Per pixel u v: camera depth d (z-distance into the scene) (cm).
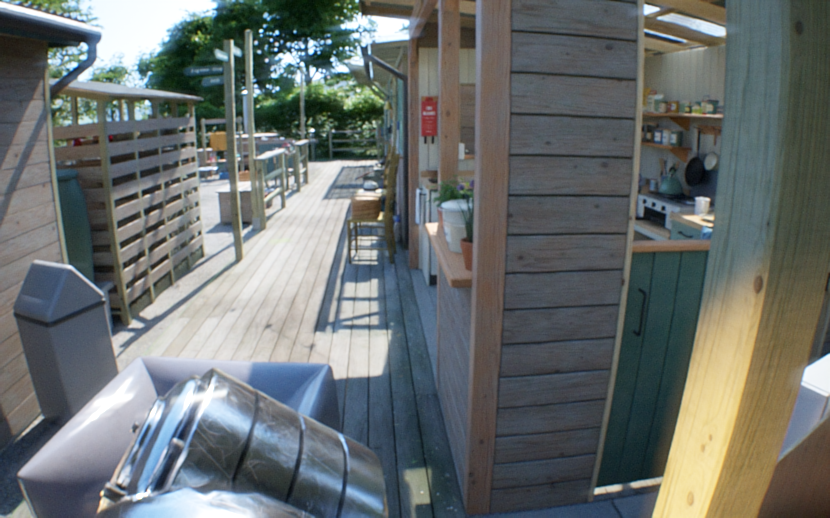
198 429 15.3
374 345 340.7
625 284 167.5
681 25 340.5
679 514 50.9
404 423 252.1
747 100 40.3
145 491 13.9
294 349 332.3
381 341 346.9
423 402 271.7
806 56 34.8
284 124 1791.4
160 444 15.0
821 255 39.8
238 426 16.5
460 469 205.9
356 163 1597.7
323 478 17.2
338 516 16.7
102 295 237.0
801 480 64.3
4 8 167.1
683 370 185.3
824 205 38.5
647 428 190.9
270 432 17.2
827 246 39.6
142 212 389.5
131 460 15.2
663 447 194.7
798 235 39.0
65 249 272.1
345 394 283.0
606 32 145.4
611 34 145.7
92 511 110.5
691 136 383.9
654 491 195.0
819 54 34.8
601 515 183.9
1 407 201.9
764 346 41.6
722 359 45.4
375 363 315.6
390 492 201.7
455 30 231.9
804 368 43.0
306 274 490.7
